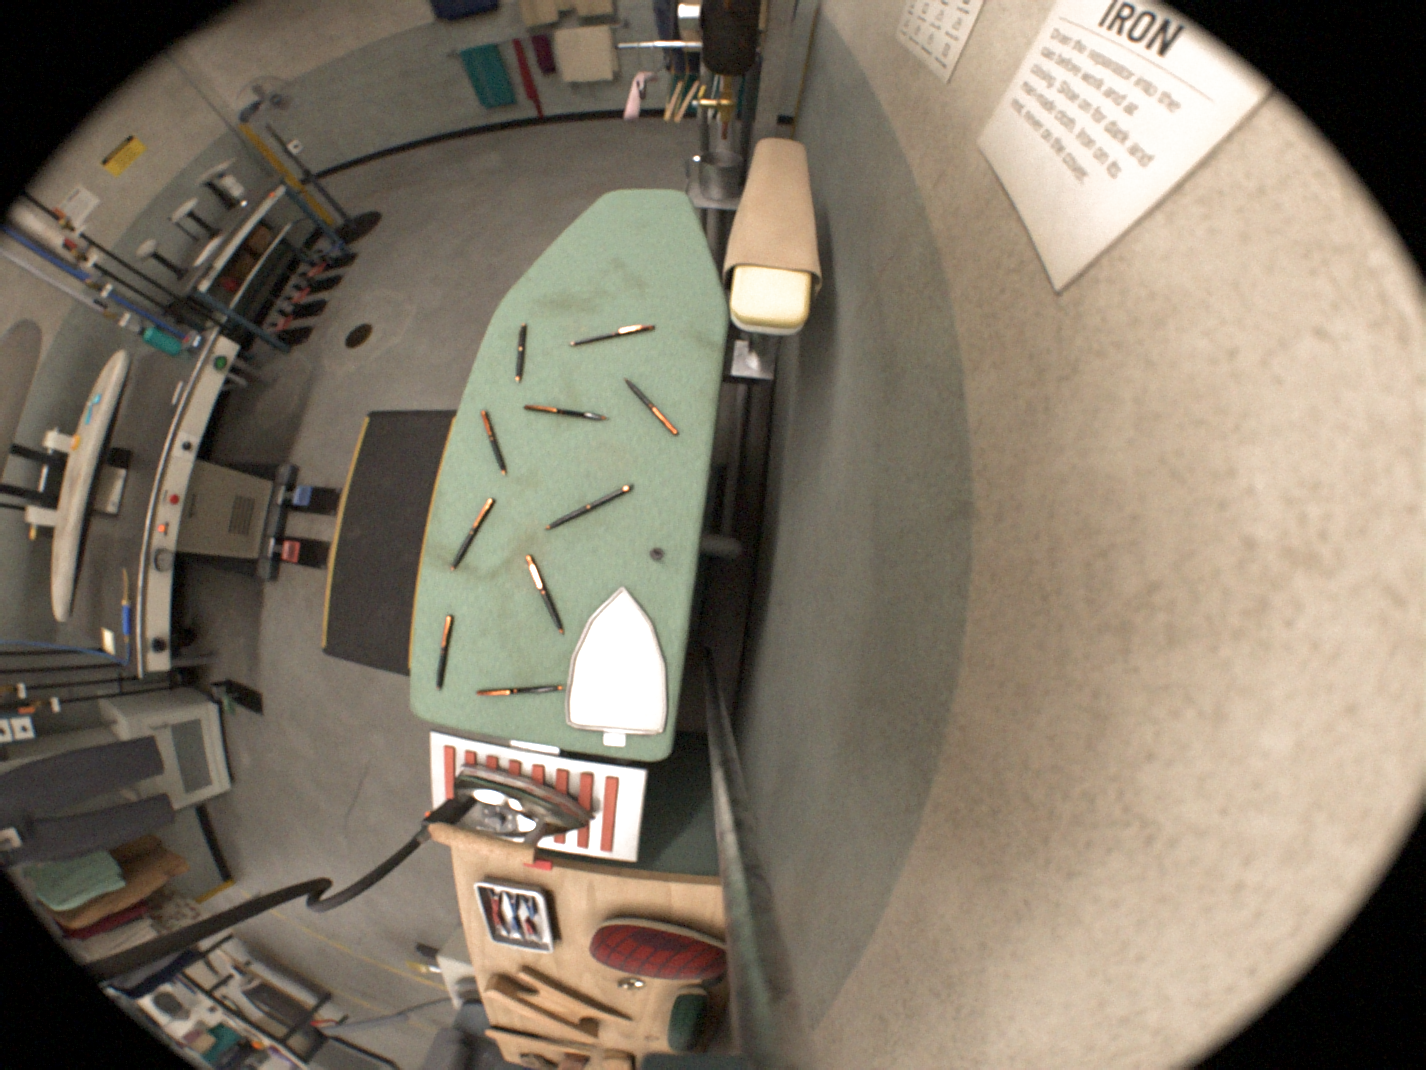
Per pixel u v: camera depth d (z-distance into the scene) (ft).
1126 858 0.287
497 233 5.566
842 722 1.494
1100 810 0.375
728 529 4.556
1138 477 0.443
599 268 2.146
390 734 4.617
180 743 3.464
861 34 1.045
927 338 1.143
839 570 1.862
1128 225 0.333
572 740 1.839
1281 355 0.177
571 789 1.862
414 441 5.050
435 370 5.222
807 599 2.342
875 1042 0.439
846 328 2.037
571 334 2.086
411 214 5.730
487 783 1.709
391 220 5.728
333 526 4.955
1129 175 0.273
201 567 4.879
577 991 1.646
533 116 5.811
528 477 1.988
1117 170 0.289
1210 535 0.318
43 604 1.853
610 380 2.048
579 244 2.176
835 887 1.097
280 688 4.661
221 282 3.740
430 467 5.006
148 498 2.409
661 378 2.049
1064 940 0.284
